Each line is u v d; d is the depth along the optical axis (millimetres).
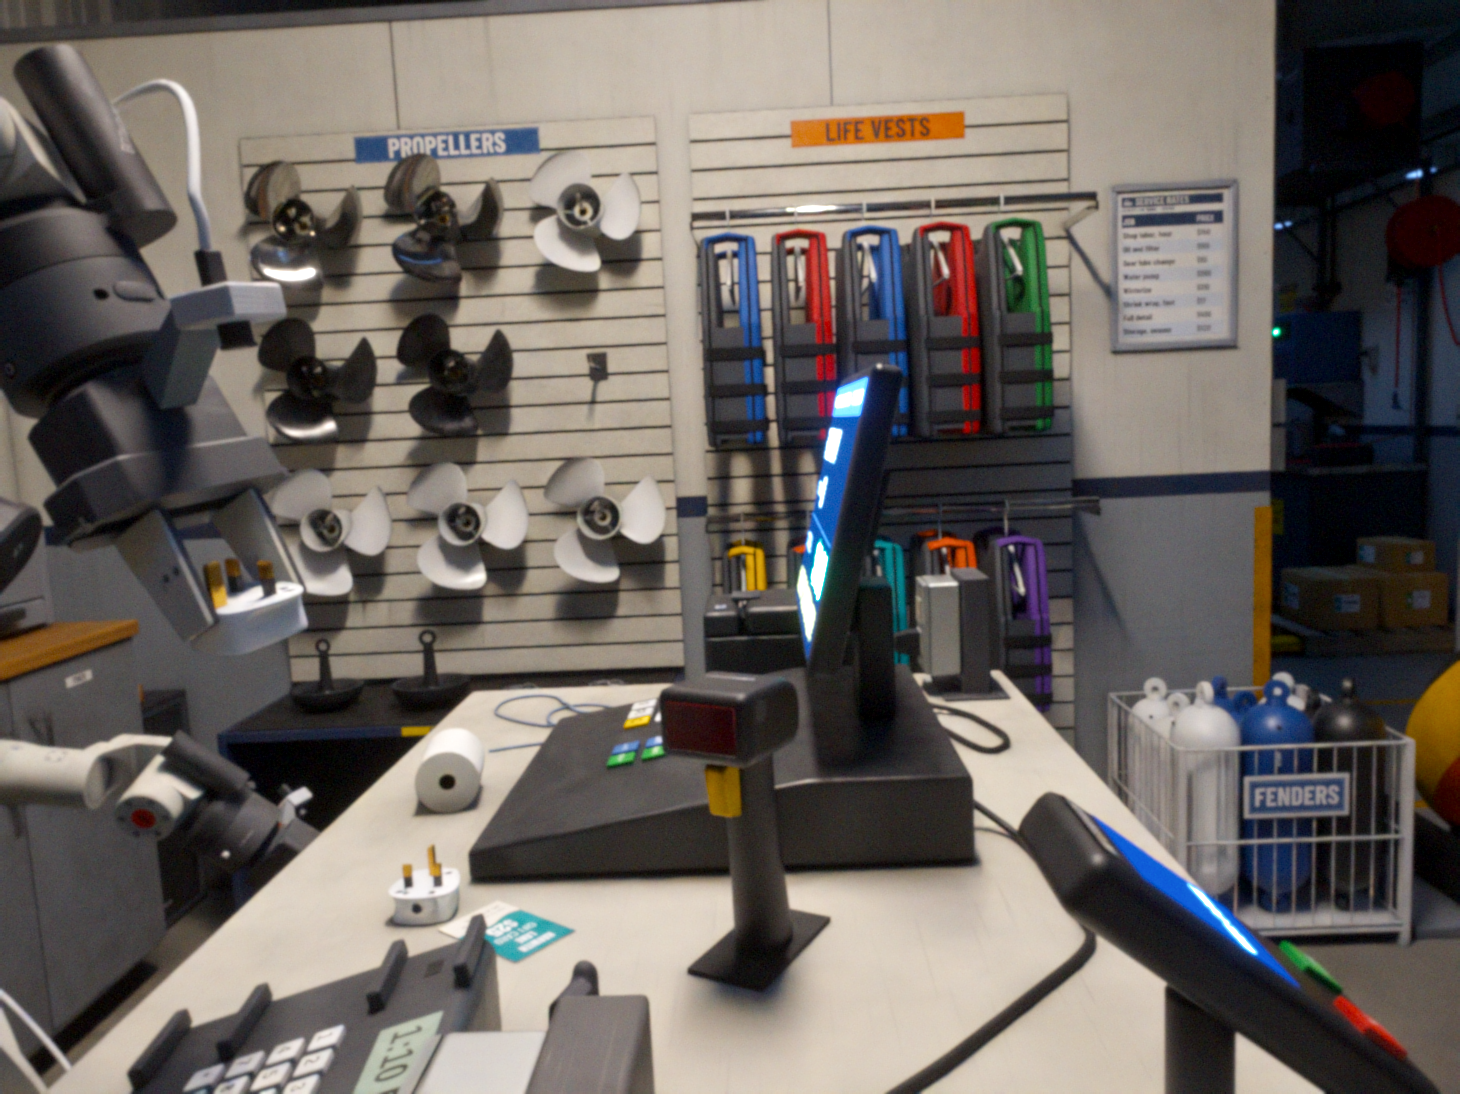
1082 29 2811
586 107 2863
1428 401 5778
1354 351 6388
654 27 2835
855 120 2831
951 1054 581
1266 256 2869
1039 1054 589
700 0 2817
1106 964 680
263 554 568
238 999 687
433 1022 528
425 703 2703
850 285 2442
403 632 3023
